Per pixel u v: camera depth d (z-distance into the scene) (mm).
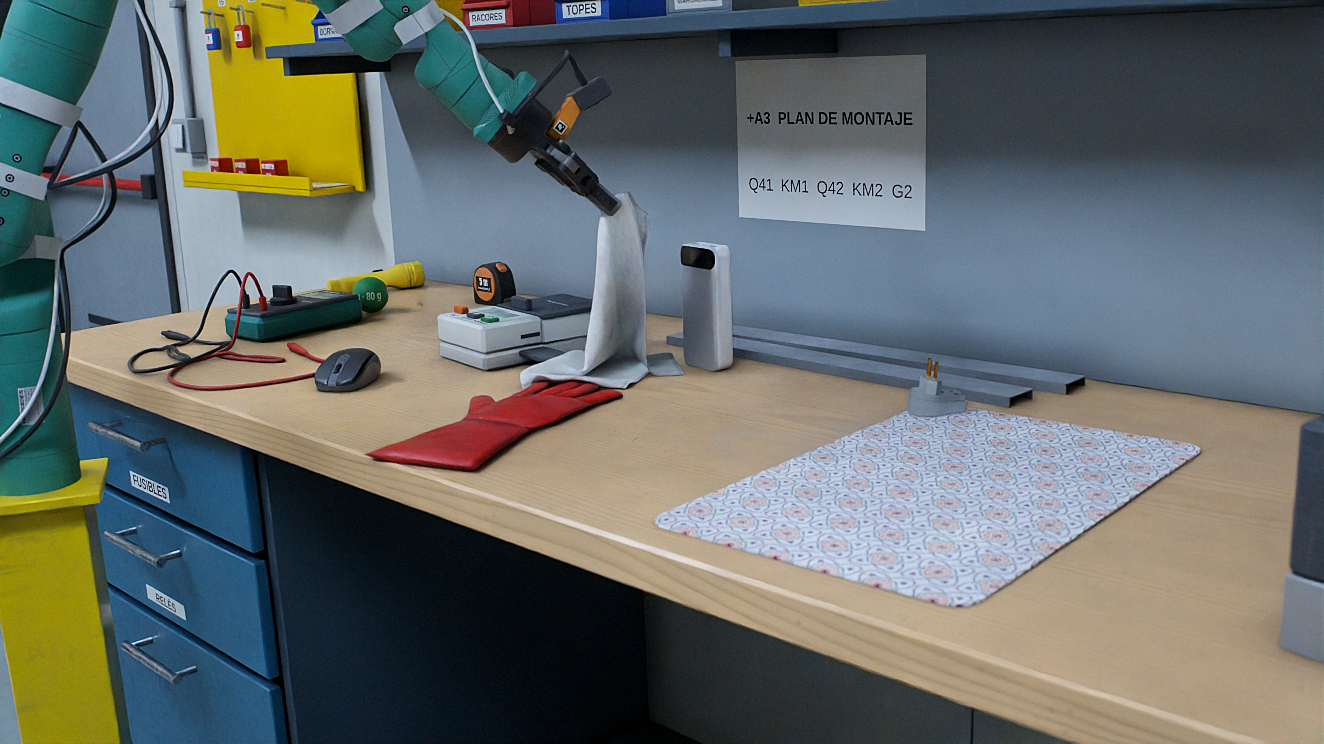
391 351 1753
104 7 1260
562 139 1487
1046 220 1460
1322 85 1228
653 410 1405
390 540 1694
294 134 2573
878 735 1828
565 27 1631
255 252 2831
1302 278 1276
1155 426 1272
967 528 1016
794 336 1690
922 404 1326
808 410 1381
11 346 1306
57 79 1252
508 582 1852
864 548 984
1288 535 978
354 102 2405
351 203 2522
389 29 1401
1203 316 1354
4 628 1356
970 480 1129
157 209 3284
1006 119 1471
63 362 1317
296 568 1598
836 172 1653
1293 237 1274
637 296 1587
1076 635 828
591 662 1996
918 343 1615
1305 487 767
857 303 1670
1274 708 725
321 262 2643
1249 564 927
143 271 3415
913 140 1563
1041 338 1494
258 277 2843
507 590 1852
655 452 1254
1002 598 889
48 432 1341
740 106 1743
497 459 1251
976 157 1508
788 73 1676
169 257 3114
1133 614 855
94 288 3674
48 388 1337
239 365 1704
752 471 1185
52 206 3783
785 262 1741
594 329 1526
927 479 1136
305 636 1621
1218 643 808
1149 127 1356
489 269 2039
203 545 1677
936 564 947
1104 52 1375
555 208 2050
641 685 2086
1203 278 1347
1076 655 801
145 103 3219
